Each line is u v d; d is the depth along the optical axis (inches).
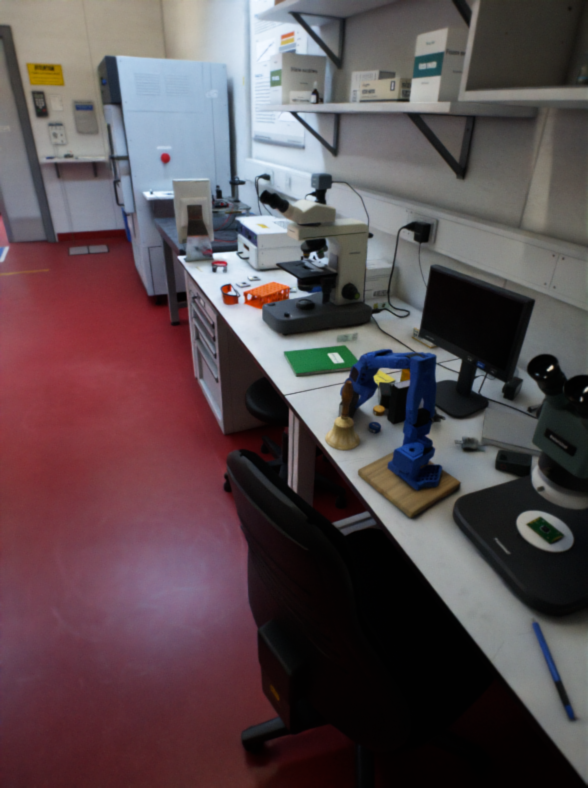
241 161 137.19
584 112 44.01
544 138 48.32
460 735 47.62
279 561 23.71
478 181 57.48
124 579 62.45
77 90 196.81
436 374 54.58
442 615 39.98
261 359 56.45
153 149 128.86
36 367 112.76
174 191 86.72
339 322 64.93
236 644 55.30
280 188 106.94
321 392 50.17
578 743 22.13
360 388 42.35
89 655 53.40
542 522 32.81
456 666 36.22
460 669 36.03
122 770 43.93
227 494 77.29
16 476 79.12
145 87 121.15
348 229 61.56
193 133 131.18
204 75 125.55
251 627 57.24
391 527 33.89
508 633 27.02
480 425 45.68
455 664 36.36
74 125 202.23
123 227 230.34
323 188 57.89
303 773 44.36
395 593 41.71
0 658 52.57
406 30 63.95
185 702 49.50
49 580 61.80
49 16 181.59
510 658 25.73
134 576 62.93
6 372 110.15
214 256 96.35
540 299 52.50
